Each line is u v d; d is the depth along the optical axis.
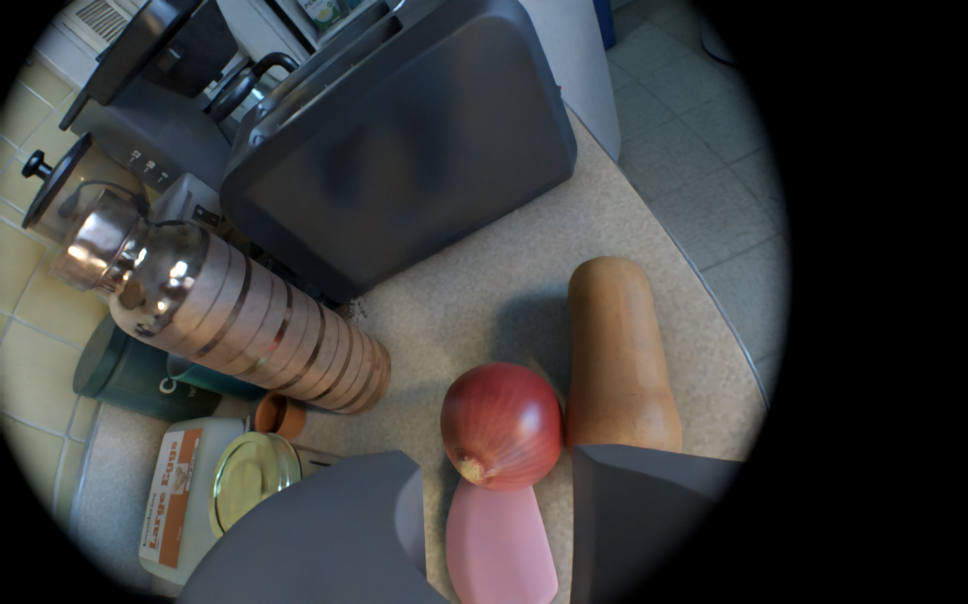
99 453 0.374
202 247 0.191
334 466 0.078
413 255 0.329
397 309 0.345
